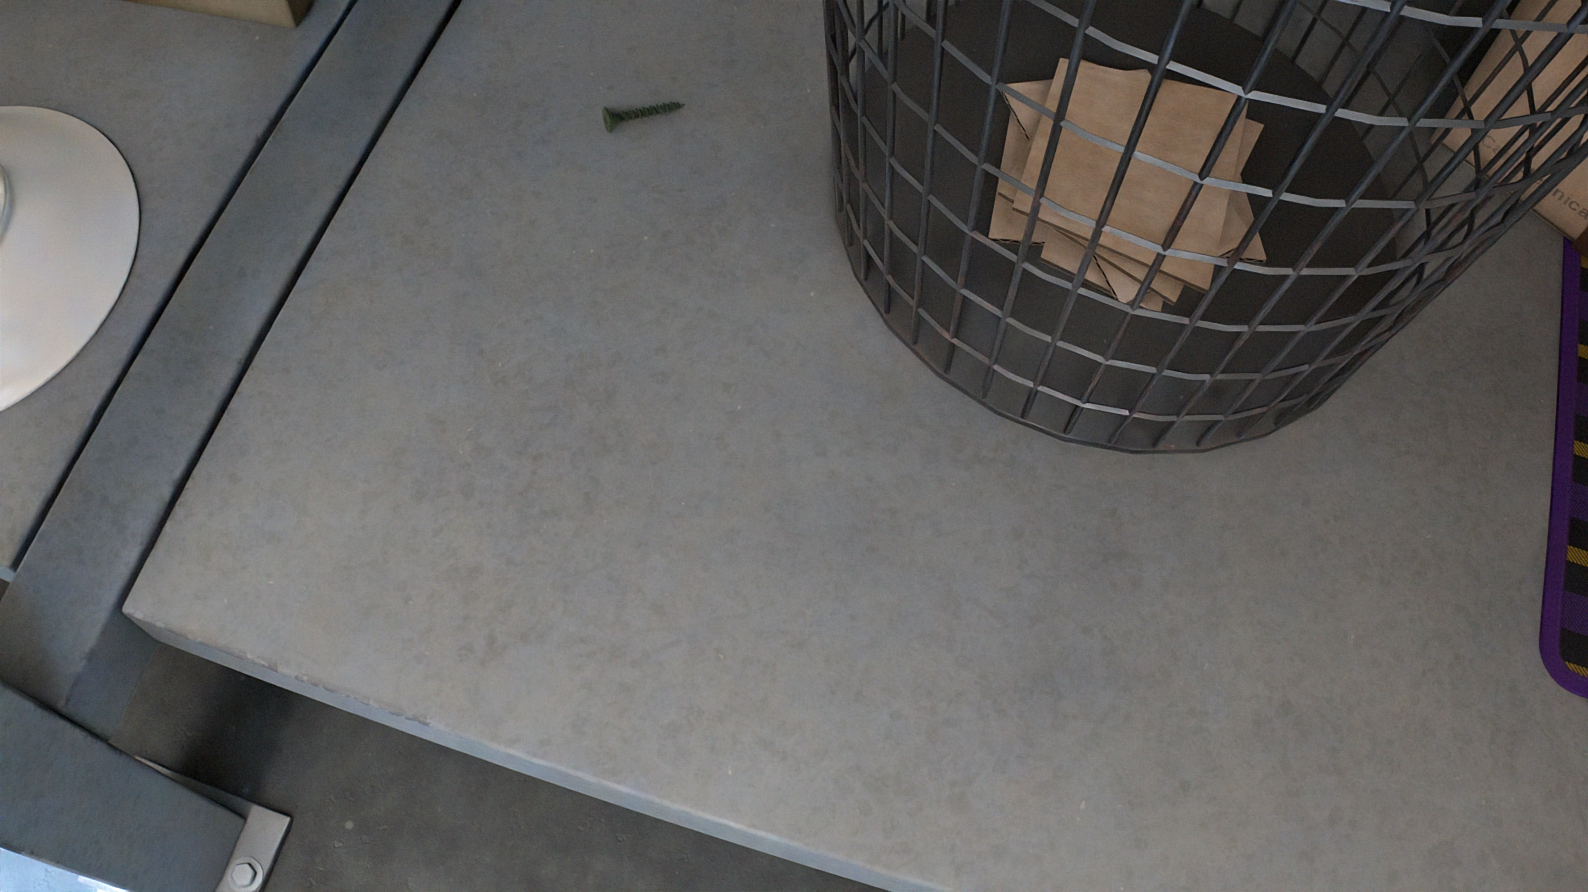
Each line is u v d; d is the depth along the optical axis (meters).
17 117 0.487
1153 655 0.413
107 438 0.434
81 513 0.421
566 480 0.433
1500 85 0.467
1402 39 0.542
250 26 0.521
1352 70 0.249
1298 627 0.418
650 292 0.468
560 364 0.453
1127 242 0.458
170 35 0.518
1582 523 0.436
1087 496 0.437
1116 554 0.428
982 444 0.445
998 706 0.404
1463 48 0.238
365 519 0.424
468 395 0.446
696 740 0.396
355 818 0.552
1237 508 0.437
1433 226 0.453
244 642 0.403
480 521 0.426
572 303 0.464
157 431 0.436
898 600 0.419
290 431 0.438
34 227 0.448
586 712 0.398
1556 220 0.487
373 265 0.469
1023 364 0.455
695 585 0.418
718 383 0.452
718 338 0.460
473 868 0.545
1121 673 0.410
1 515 0.419
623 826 0.556
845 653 0.410
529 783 0.563
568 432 0.441
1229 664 0.412
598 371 0.452
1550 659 0.413
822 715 0.401
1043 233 0.476
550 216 0.481
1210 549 0.430
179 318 0.456
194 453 0.434
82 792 0.409
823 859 0.387
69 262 0.451
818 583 0.420
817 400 0.450
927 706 0.403
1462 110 0.444
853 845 0.383
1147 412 0.419
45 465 0.428
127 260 0.464
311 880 0.539
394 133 0.497
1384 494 0.442
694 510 0.430
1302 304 0.471
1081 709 0.404
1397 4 0.229
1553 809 0.392
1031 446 0.445
